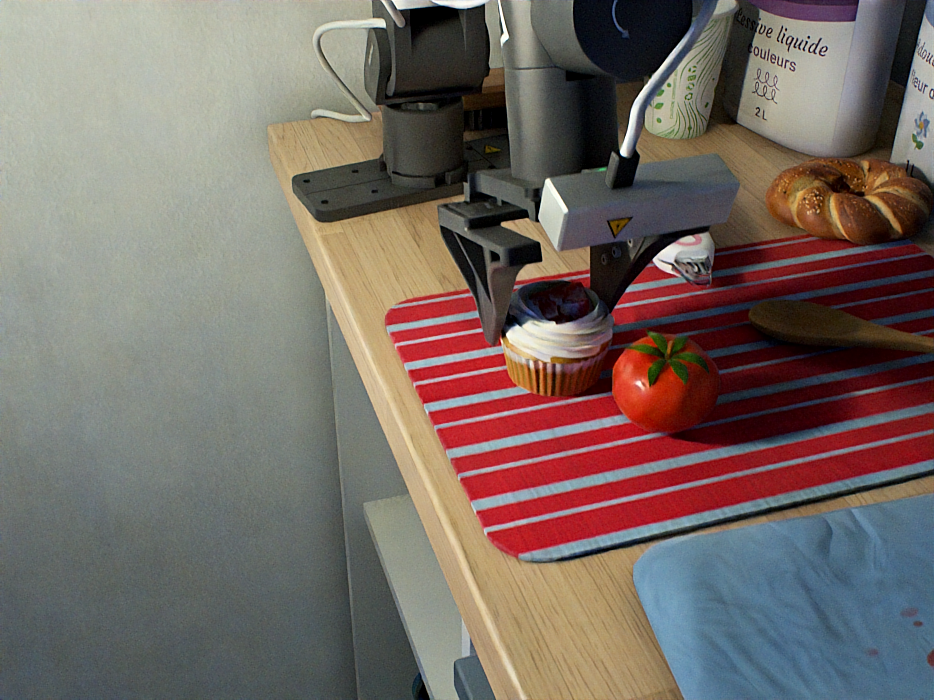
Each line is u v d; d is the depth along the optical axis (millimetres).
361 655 1360
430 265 773
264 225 1059
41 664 1262
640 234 519
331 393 1187
